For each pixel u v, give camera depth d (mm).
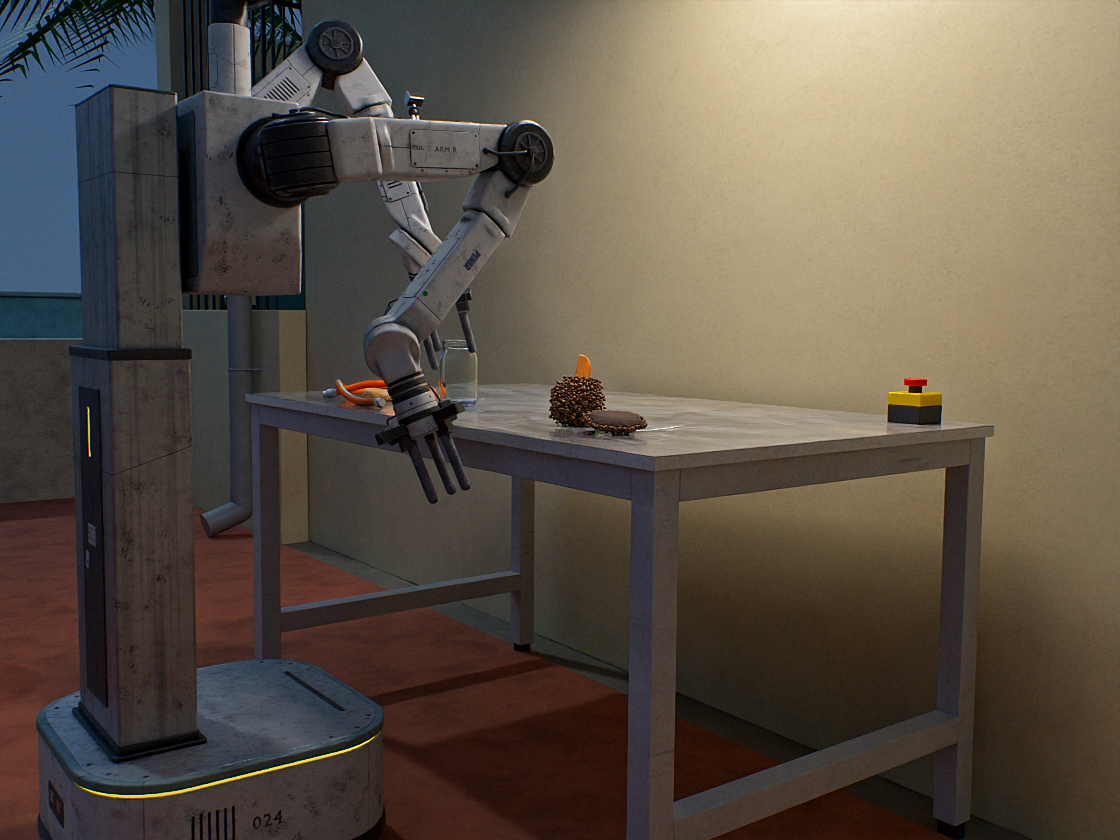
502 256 3337
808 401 2393
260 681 2027
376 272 4011
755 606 2549
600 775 2255
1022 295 1981
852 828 2033
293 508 4560
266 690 1979
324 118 1617
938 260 2117
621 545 2937
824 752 1813
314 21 4337
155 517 1672
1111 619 1879
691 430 1818
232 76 1780
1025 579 2002
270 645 2619
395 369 1716
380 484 4063
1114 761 1887
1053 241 1931
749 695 2578
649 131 2772
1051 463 1952
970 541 1962
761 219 2480
